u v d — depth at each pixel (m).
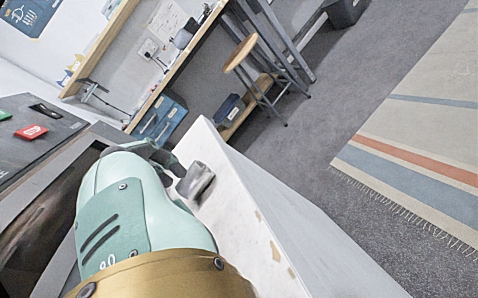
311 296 0.091
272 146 1.397
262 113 1.771
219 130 1.781
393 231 0.653
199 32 0.984
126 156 0.093
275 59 1.837
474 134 0.636
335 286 0.184
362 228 0.721
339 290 0.183
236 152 0.470
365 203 0.758
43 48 1.218
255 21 1.092
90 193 0.078
